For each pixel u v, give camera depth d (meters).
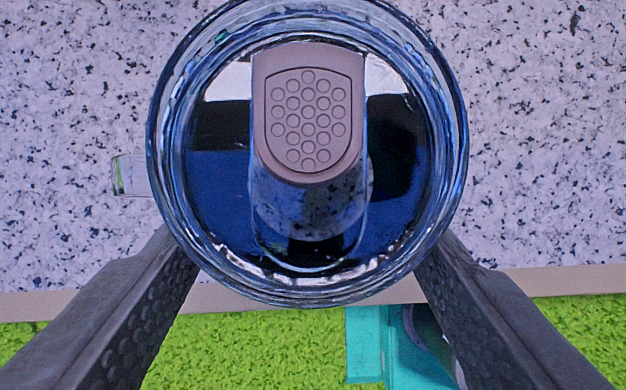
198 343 0.942
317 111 0.082
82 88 0.195
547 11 0.197
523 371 0.053
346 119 0.082
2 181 0.195
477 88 0.197
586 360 0.054
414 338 0.698
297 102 0.082
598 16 0.197
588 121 0.197
